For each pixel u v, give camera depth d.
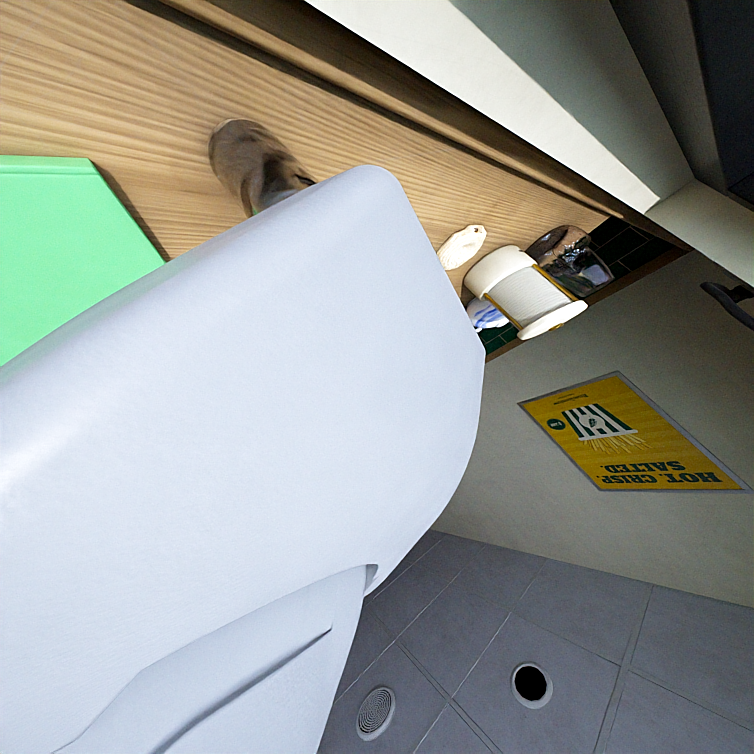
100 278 0.149
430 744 1.102
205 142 0.118
